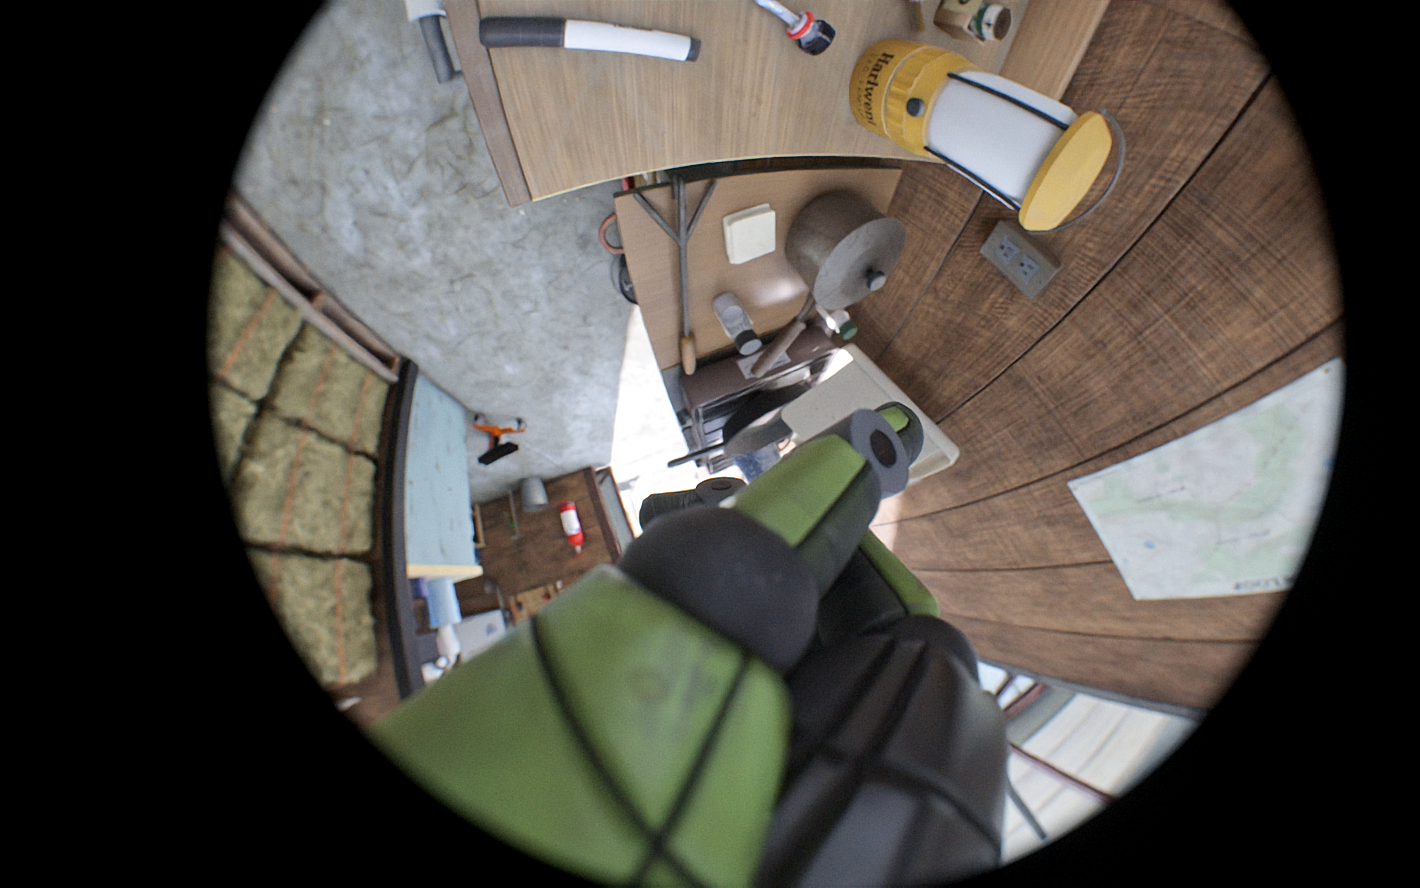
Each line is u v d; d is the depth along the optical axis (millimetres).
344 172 324
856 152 297
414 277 663
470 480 1651
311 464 297
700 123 202
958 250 476
